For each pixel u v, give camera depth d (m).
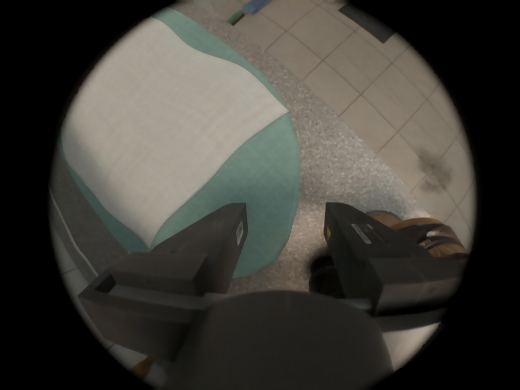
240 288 0.325
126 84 0.244
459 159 1.037
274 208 0.229
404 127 1.080
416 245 0.077
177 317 0.050
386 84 1.074
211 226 0.104
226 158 0.232
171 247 0.086
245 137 0.227
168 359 0.059
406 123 1.076
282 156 0.224
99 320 0.057
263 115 0.222
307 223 0.302
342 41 1.088
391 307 0.053
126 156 0.251
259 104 0.222
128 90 0.245
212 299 0.058
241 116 0.226
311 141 0.293
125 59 0.243
